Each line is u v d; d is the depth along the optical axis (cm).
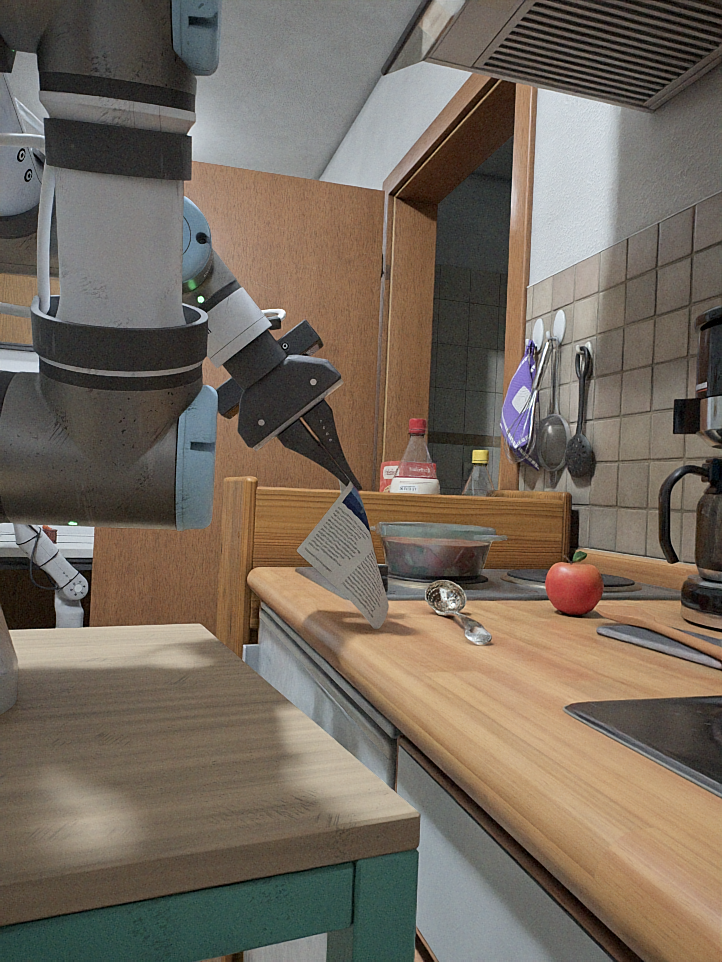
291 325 231.3
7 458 38.6
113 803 30.4
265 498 114.1
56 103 33.8
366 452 237.7
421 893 46.6
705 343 76.6
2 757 34.9
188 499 41.0
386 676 51.5
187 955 27.0
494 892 37.6
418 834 30.8
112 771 33.8
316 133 305.4
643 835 27.3
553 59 105.9
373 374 238.3
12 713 41.4
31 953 24.8
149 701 44.8
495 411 339.4
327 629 67.6
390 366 242.3
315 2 223.4
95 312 37.4
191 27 33.1
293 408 64.7
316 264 233.4
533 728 39.4
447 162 215.4
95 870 25.5
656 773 33.6
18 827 28.0
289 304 231.2
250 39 243.3
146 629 66.5
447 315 332.2
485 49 103.9
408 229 244.1
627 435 119.7
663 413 111.7
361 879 29.7
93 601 216.1
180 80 34.7
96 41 32.2
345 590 65.0
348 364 236.2
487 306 338.1
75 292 37.4
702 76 107.9
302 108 285.8
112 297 37.2
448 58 106.1
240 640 113.0
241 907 27.8
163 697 45.7
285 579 98.7
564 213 142.0
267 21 233.5
